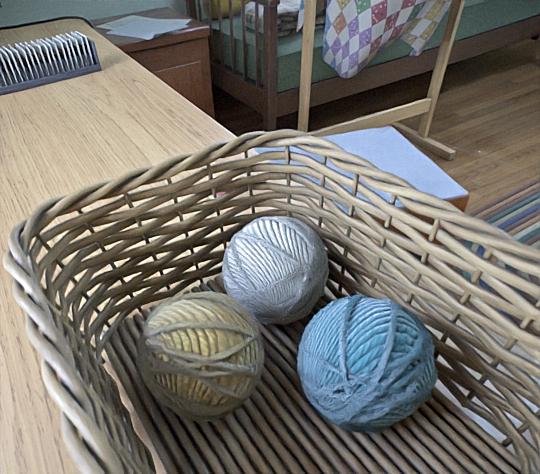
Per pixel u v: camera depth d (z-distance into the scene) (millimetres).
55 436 278
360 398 220
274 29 1686
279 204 355
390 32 1511
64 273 287
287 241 284
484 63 2772
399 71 2117
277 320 299
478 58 2843
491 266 232
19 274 227
